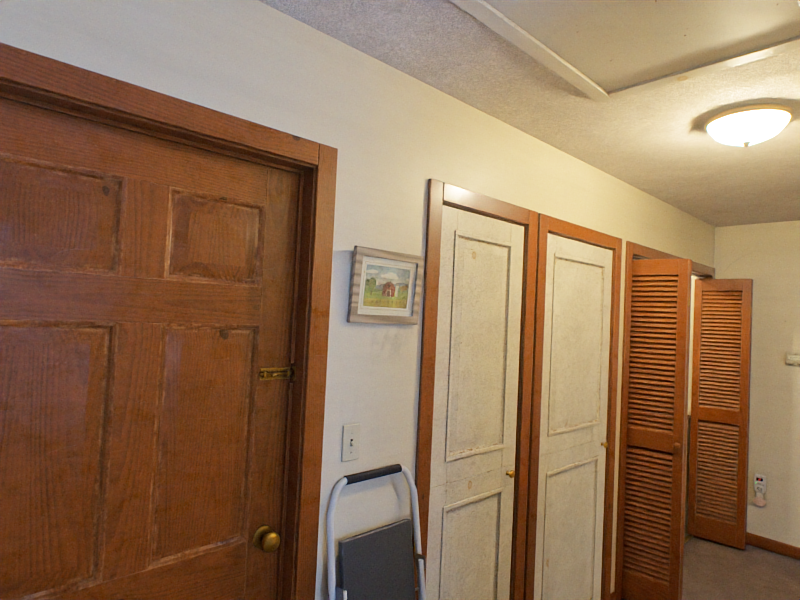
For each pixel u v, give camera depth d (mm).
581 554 2678
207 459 1375
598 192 2758
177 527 1323
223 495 1406
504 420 2184
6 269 1075
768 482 3811
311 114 1508
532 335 2300
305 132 1495
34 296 1108
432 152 1864
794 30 1399
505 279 2201
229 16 1334
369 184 1662
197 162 1346
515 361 2245
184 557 1335
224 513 1409
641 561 2949
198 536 1362
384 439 1718
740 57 1532
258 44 1391
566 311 2546
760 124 1892
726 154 2425
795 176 2714
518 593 2244
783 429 3762
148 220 1265
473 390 2048
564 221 2484
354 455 1624
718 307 3930
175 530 1320
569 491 2585
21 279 1092
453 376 1972
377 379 1694
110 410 1213
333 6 1398
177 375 1320
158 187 1280
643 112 1994
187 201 1337
